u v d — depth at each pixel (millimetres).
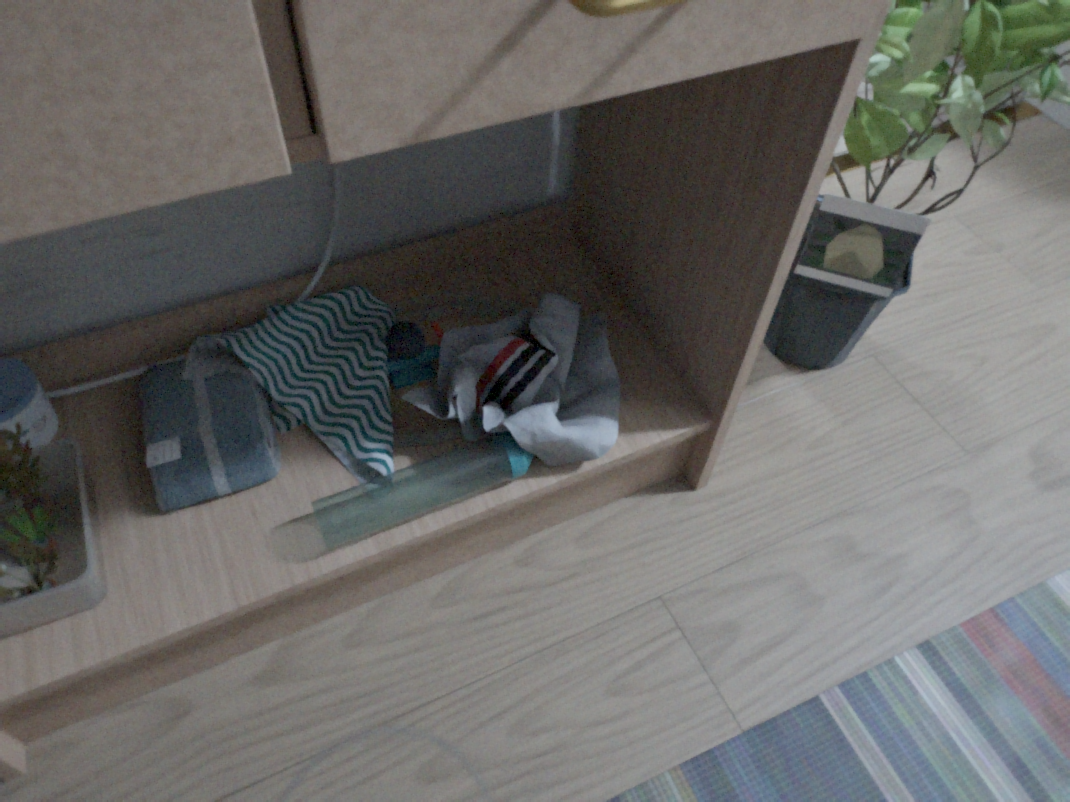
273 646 867
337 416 869
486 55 425
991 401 1122
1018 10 748
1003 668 877
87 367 899
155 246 868
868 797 790
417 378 925
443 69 420
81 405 888
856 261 961
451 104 437
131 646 722
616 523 977
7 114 344
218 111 383
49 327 882
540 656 871
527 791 786
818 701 847
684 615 907
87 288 868
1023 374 1156
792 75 623
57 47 334
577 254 1075
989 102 818
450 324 986
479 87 437
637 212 915
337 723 819
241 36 363
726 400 871
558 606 908
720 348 848
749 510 996
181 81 366
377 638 876
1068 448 1075
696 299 860
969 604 928
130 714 817
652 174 859
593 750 812
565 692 848
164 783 778
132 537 789
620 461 880
